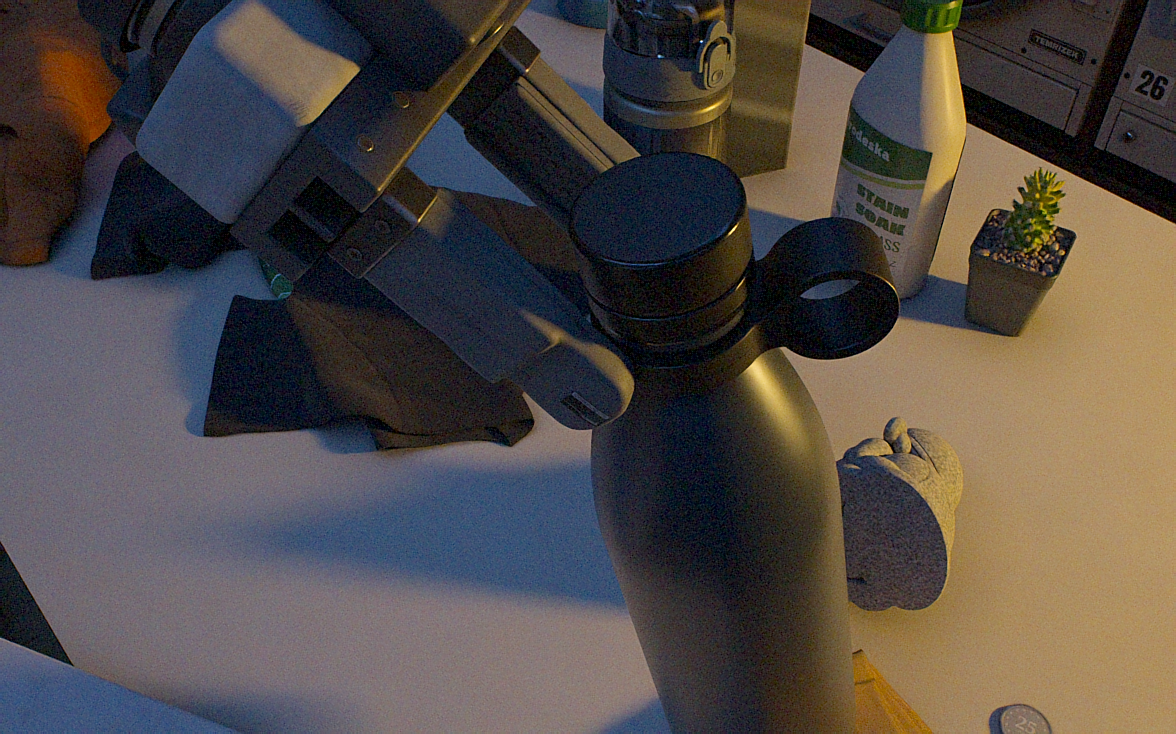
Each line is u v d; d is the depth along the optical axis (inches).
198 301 29.52
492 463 25.33
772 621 13.61
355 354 27.35
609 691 21.25
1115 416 25.92
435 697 21.24
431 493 24.75
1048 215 25.53
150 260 30.27
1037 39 86.67
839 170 28.36
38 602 22.96
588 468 25.16
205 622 22.53
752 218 31.52
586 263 10.60
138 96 12.94
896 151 25.91
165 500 24.78
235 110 9.28
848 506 21.10
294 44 9.36
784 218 31.49
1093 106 86.34
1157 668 21.34
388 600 22.80
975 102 94.27
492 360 11.05
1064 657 21.55
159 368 27.76
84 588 23.18
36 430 26.37
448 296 10.59
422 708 21.09
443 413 26.21
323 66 9.47
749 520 12.32
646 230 10.49
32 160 30.65
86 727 19.44
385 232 10.16
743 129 31.61
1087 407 26.14
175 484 25.10
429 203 10.13
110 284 30.10
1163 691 21.00
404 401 26.48
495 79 11.80
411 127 9.89
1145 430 25.60
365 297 29.09
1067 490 24.42
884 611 22.36
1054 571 22.94
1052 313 28.45
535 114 11.67
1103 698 20.92
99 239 31.35
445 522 24.18
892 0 93.44
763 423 11.91
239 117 9.32
